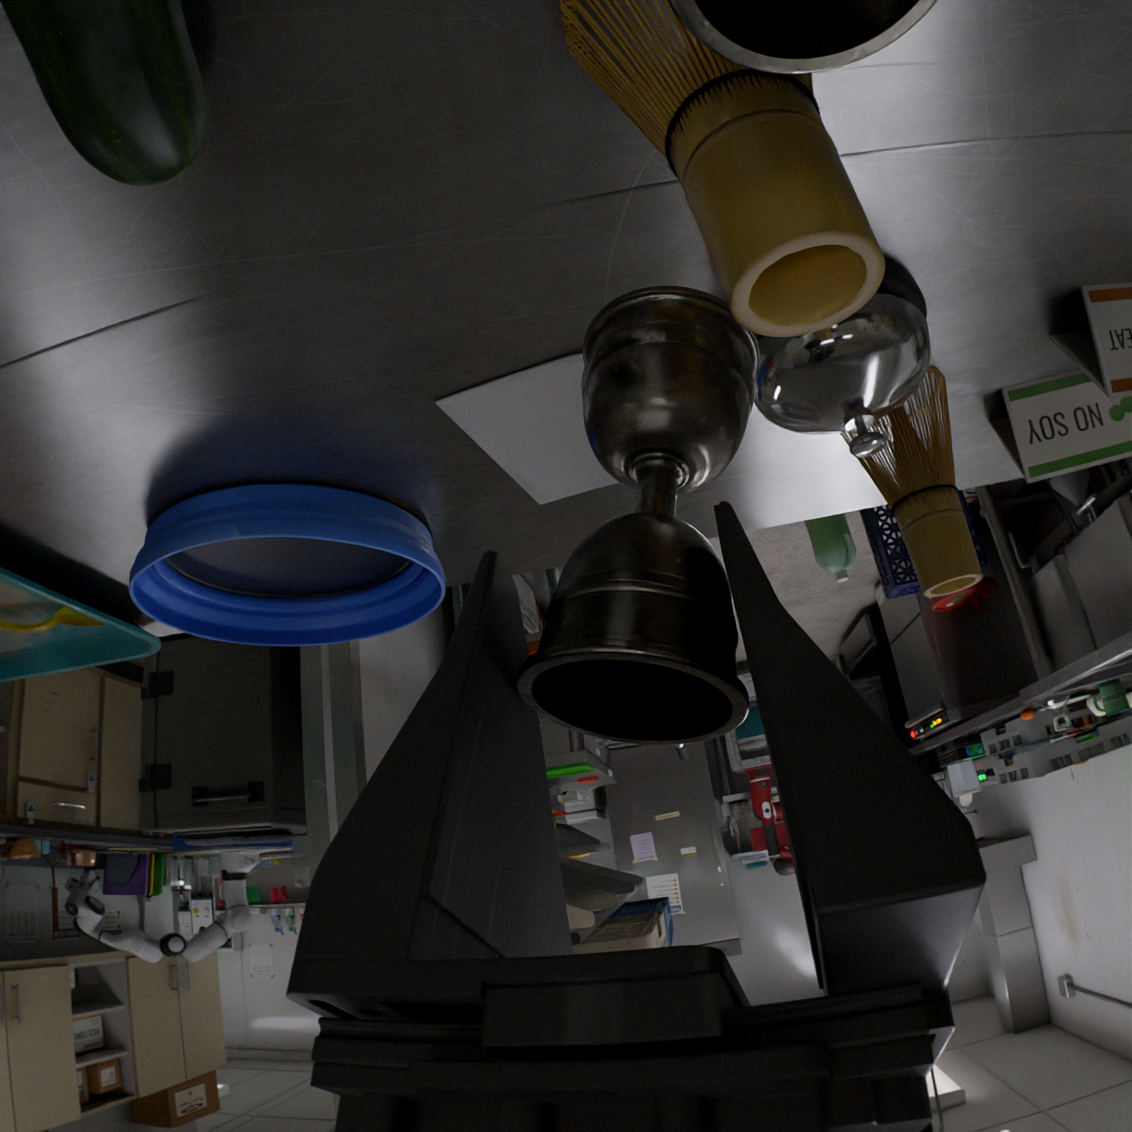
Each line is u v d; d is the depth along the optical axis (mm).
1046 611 2106
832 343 267
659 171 228
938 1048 117
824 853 86
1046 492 2645
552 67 189
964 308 311
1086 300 302
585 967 84
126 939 2835
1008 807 3918
